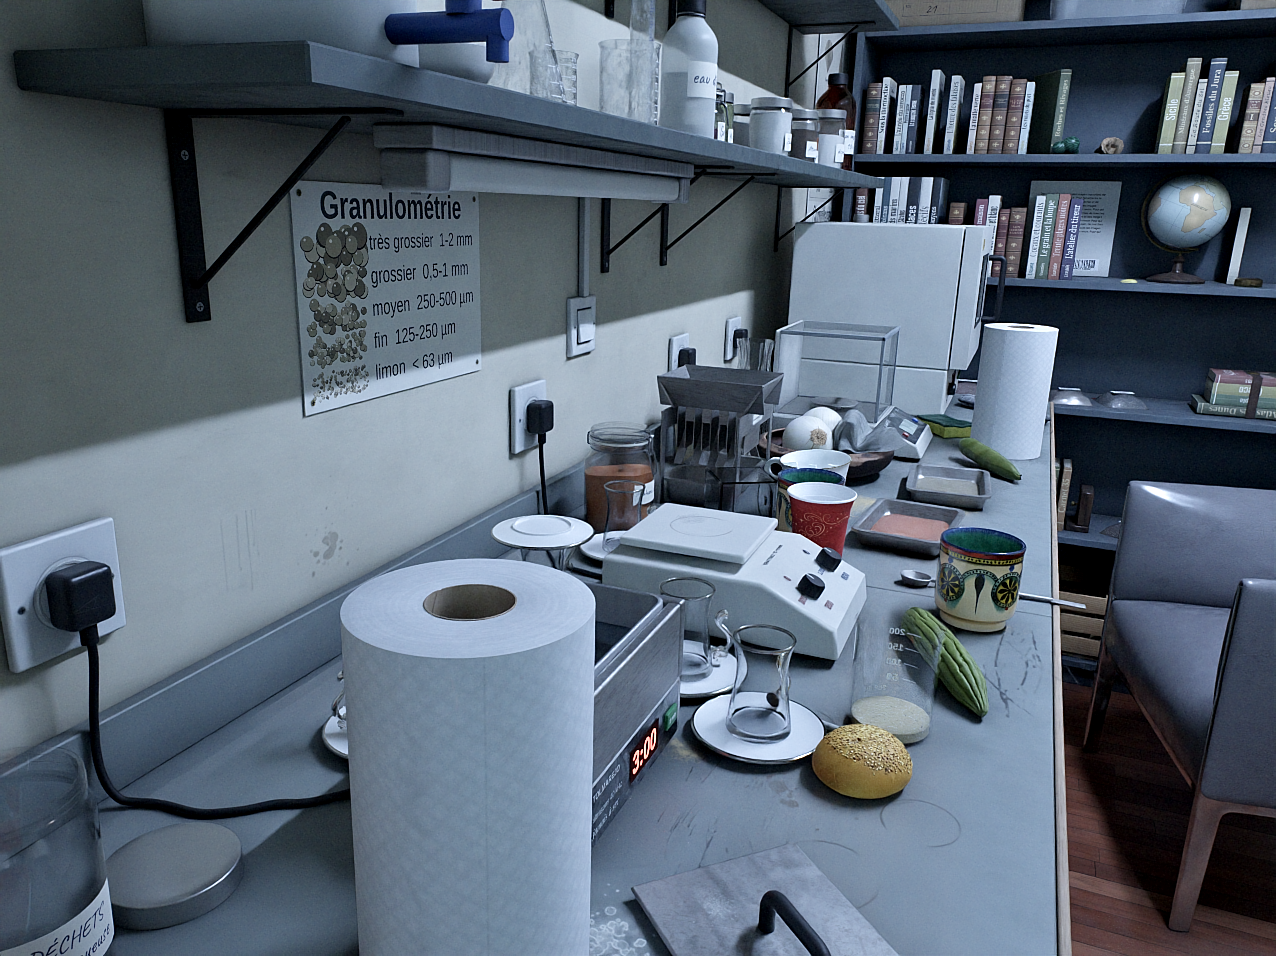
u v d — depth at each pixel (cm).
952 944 58.5
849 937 57.5
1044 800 73.1
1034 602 110.6
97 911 51.8
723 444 145.8
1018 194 285.4
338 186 86.5
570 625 45.6
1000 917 60.9
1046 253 262.5
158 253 70.2
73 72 57.1
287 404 84.3
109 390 67.9
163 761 74.6
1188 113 246.9
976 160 261.3
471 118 68.3
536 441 126.7
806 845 67.1
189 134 70.8
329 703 84.2
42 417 63.5
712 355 196.0
